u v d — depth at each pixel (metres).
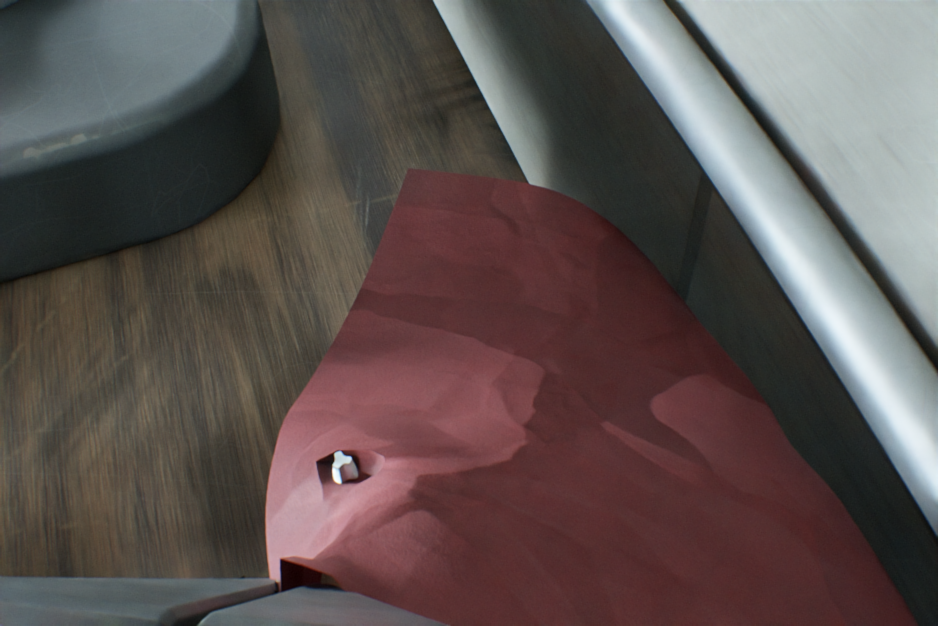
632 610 0.176
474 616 0.154
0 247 0.287
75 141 0.271
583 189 0.501
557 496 0.195
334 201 0.320
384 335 0.269
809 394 0.319
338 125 0.343
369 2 0.390
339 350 0.262
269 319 0.291
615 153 0.442
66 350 0.286
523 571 0.170
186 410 0.272
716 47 0.319
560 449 0.215
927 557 0.269
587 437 0.222
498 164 0.328
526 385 0.244
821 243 0.260
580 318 0.276
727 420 0.242
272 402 0.272
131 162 0.280
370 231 0.311
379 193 0.322
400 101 0.350
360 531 0.167
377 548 0.162
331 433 0.214
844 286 0.251
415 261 0.297
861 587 0.210
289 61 0.368
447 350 0.262
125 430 0.268
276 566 0.191
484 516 0.179
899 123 0.234
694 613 0.182
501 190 0.318
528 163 0.591
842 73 0.253
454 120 0.343
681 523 0.202
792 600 0.196
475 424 0.221
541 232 0.306
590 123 0.463
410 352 0.261
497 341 0.266
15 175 0.269
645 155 0.407
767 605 0.192
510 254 0.299
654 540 0.194
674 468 0.218
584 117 0.469
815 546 0.214
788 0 0.268
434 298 0.284
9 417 0.271
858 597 0.205
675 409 0.240
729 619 0.185
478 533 0.173
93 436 0.267
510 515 0.182
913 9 0.217
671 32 0.320
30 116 0.276
